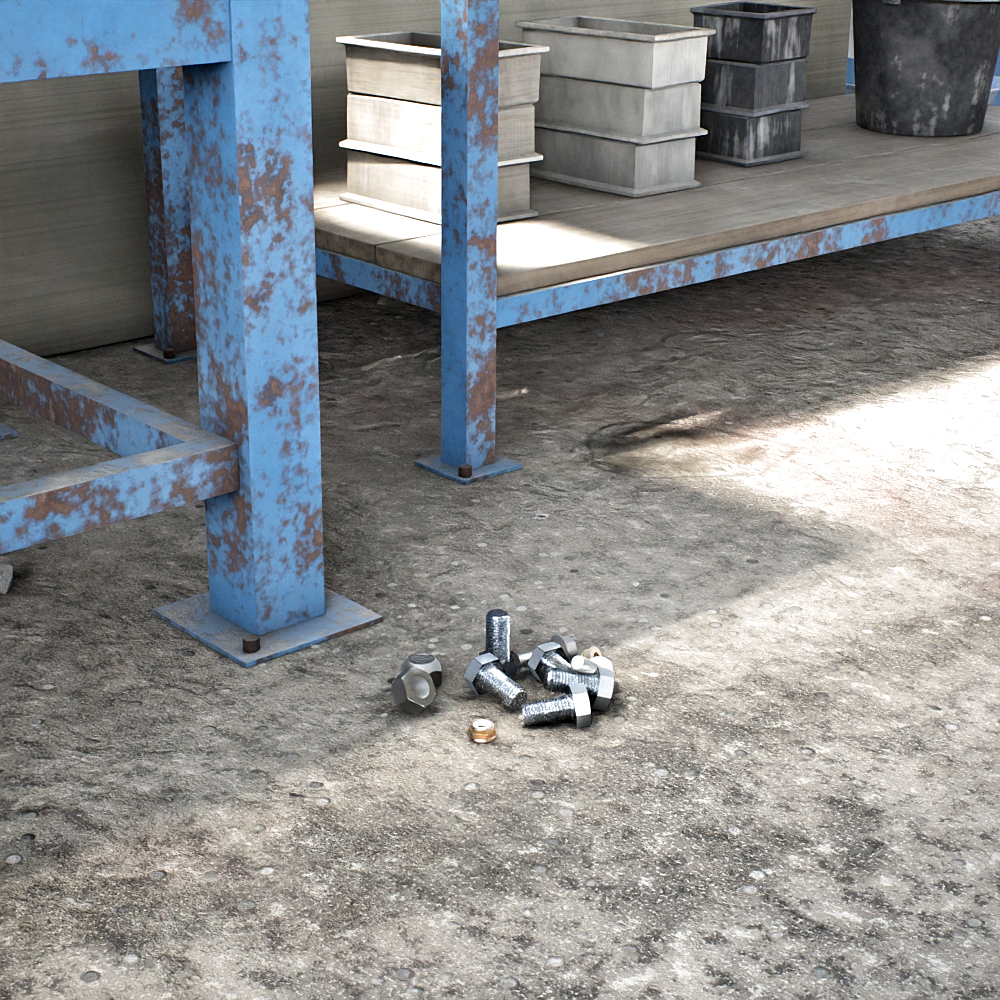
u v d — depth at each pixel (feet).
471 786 4.289
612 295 6.514
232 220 4.614
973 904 3.848
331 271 6.788
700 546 5.685
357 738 4.502
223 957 3.647
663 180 7.488
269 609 5.005
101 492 4.600
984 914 3.814
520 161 6.911
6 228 7.241
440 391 7.148
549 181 7.697
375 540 5.705
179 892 3.862
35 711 4.619
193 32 4.363
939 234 9.845
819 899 3.860
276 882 3.901
